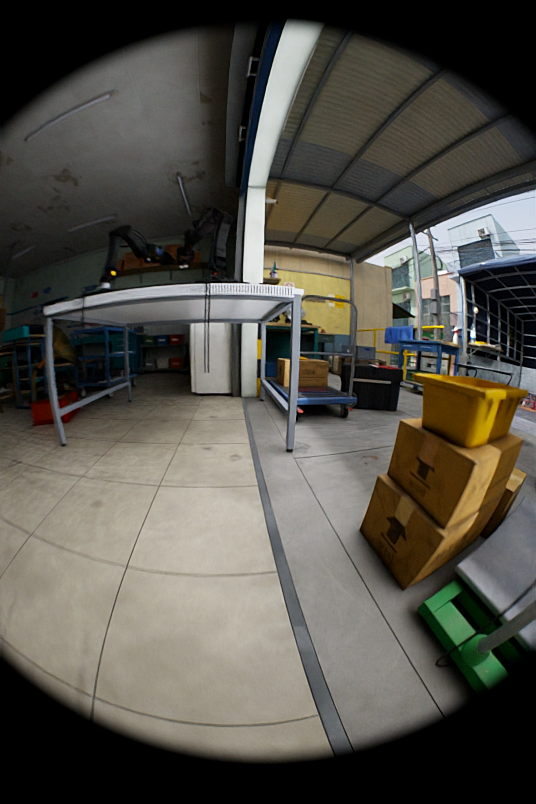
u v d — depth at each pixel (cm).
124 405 180.0
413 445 40.9
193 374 219.3
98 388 252.3
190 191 233.6
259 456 104.6
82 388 192.1
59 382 229.2
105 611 21.0
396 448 47.1
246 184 164.9
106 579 30.0
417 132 61.7
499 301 209.1
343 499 70.7
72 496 55.6
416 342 233.5
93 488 64.0
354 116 71.5
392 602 27.5
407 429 43.5
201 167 179.6
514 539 21.1
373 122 71.8
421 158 97.1
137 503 62.4
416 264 248.8
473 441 27.4
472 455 25.9
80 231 251.8
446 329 210.6
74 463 76.9
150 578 35.0
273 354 338.1
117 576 32.2
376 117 63.5
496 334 226.2
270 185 215.1
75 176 109.6
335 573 40.1
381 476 49.3
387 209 221.3
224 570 41.8
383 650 15.7
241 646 21.2
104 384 193.0
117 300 77.2
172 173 180.8
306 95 54.9
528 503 28.8
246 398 220.8
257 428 141.5
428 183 134.3
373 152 117.9
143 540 47.0
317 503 69.6
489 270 146.9
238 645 21.4
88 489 62.5
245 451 109.4
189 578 37.7
